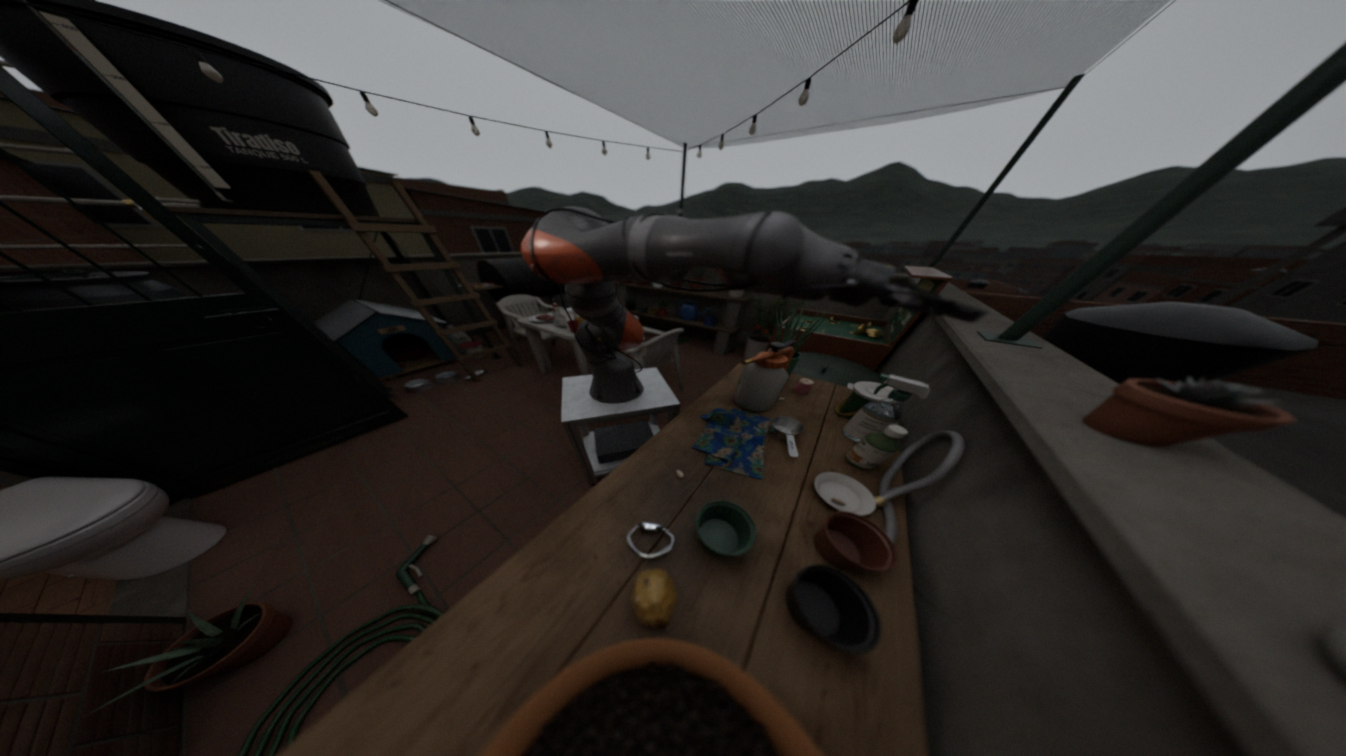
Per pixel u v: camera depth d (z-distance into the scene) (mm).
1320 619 173
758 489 542
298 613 890
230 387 1199
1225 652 161
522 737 228
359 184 1706
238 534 1114
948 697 299
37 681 590
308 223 1492
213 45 1101
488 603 366
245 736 673
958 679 300
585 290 627
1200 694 171
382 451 1551
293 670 775
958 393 604
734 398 822
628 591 381
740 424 699
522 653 323
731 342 2936
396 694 292
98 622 726
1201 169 426
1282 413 268
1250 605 180
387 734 269
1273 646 161
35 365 876
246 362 1204
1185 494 260
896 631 348
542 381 2330
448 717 279
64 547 758
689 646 268
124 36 1000
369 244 1630
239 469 1324
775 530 466
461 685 299
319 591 945
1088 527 250
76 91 1053
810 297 384
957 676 302
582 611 360
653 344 1592
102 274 1425
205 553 1047
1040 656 249
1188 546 214
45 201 1316
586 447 1461
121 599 913
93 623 719
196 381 1121
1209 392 285
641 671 279
